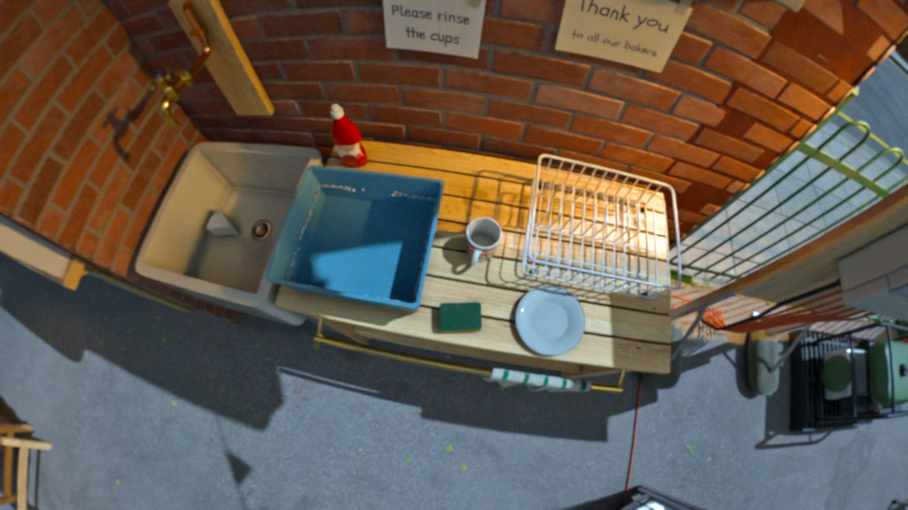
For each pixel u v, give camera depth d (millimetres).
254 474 1296
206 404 1396
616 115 769
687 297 1647
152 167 880
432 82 790
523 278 843
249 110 909
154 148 869
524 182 944
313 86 840
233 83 799
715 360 1524
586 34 581
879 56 324
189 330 1523
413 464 1356
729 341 1560
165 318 1538
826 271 710
